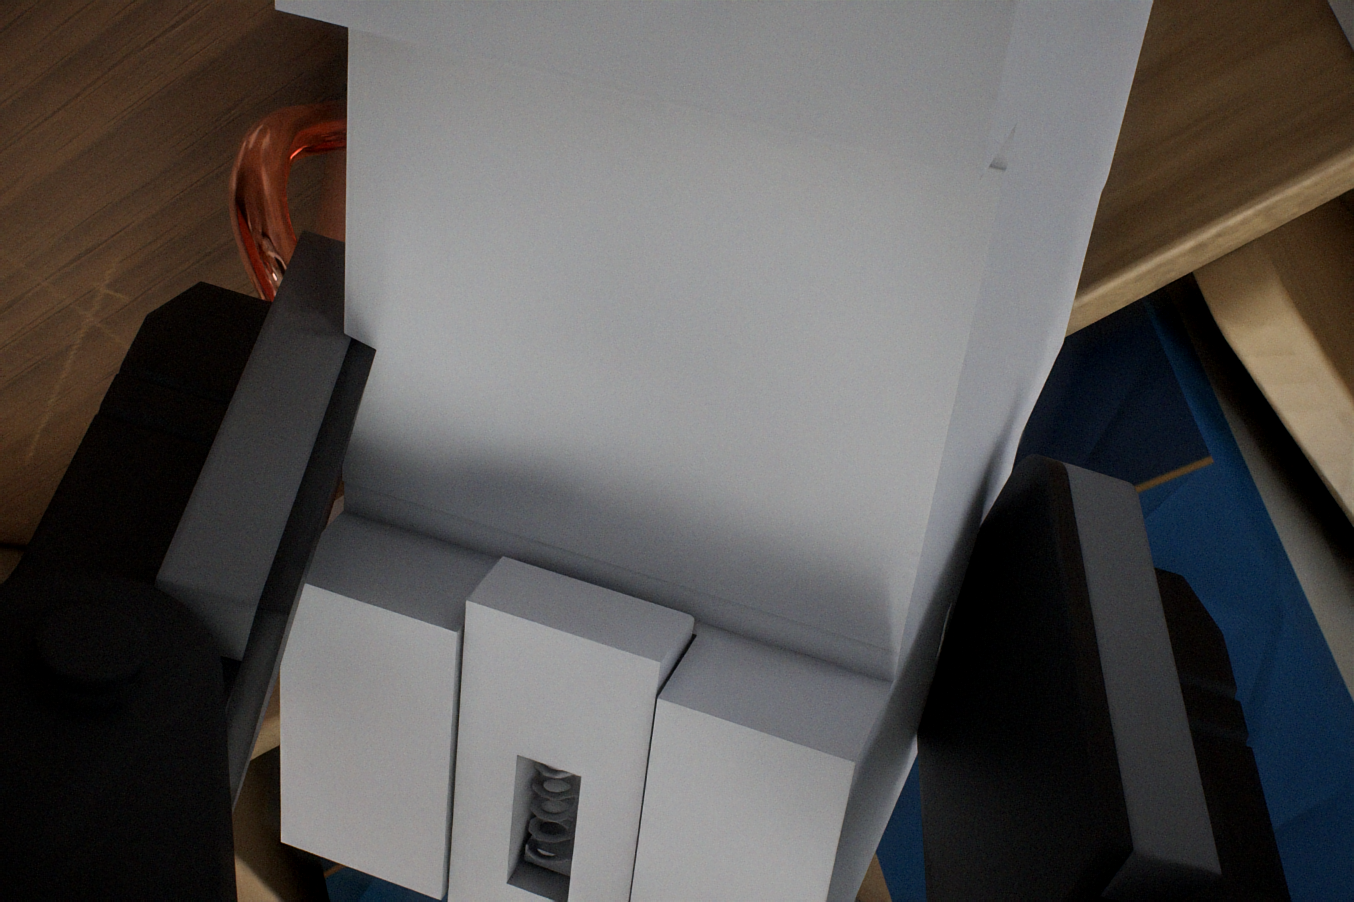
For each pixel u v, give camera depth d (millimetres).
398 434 117
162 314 117
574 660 111
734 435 108
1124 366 338
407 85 104
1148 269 310
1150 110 313
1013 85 89
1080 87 116
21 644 87
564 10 90
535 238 106
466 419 114
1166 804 105
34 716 84
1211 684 122
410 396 115
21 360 367
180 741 86
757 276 102
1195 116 309
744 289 103
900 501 106
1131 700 111
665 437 110
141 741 85
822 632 113
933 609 123
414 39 94
